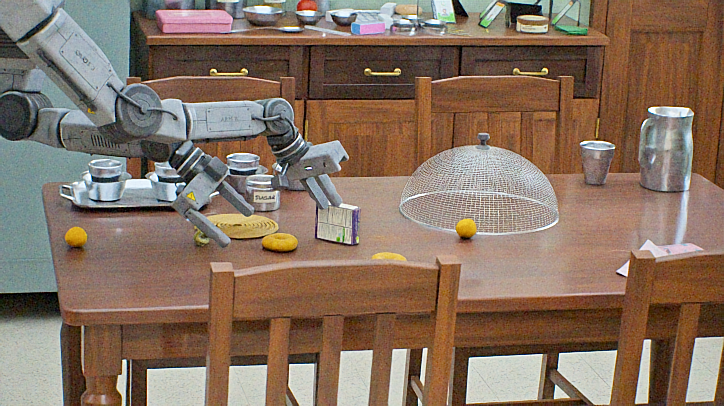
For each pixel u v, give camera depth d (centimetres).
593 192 381.5
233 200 329.9
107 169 354.9
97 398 301.6
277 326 270.7
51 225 339.7
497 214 360.9
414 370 429.2
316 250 330.9
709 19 577.3
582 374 487.3
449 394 388.5
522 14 539.5
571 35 525.3
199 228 322.0
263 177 358.2
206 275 313.2
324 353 274.5
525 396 469.3
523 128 422.9
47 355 484.2
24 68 309.1
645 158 385.7
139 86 303.6
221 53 502.5
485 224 353.2
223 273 263.7
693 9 575.2
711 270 283.3
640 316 283.7
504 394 470.1
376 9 555.5
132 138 303.4
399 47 513.7
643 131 379.6
